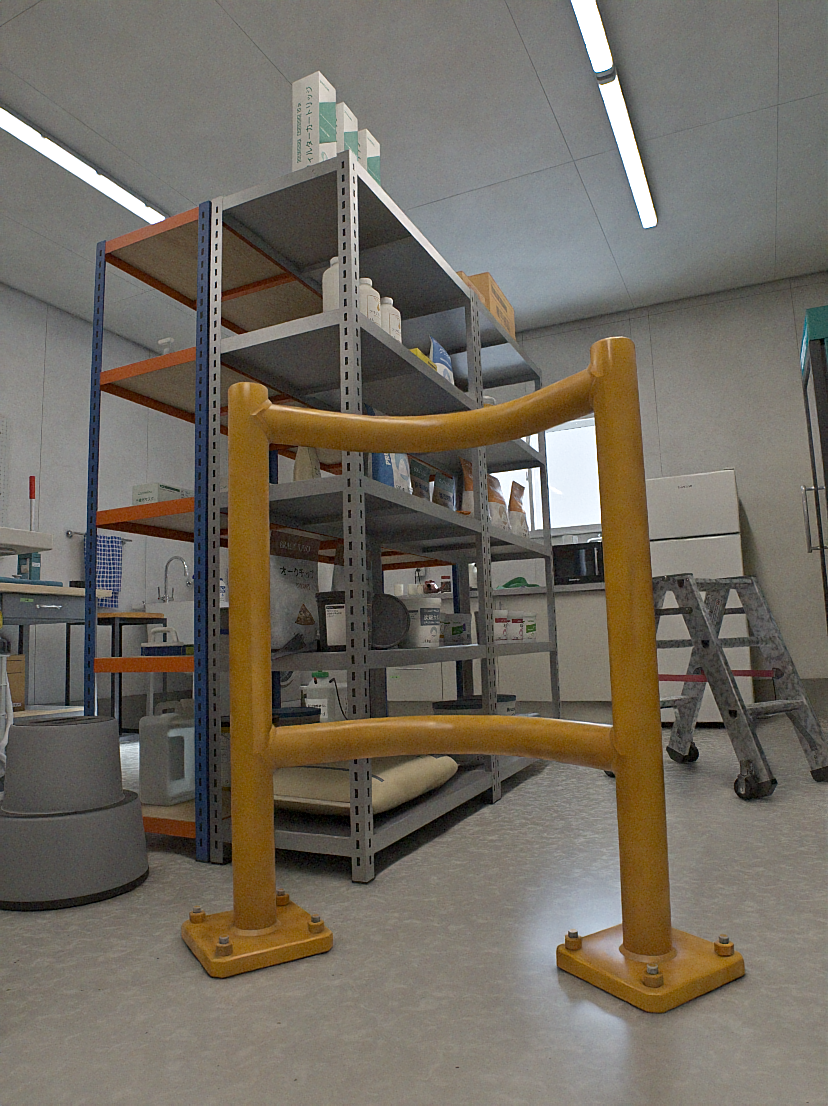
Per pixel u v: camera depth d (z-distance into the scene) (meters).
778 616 4.657
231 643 1.392
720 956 1.154
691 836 1.979
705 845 1.887
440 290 2.699
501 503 3.045
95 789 1.683
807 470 4.662
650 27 2.739
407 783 1.974
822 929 1.305
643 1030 0.999
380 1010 1.090
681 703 3.051
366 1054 0.968
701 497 4.286
